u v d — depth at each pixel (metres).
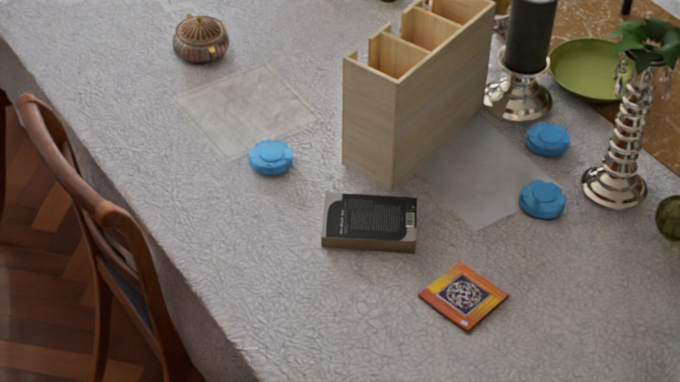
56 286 2.859
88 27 2.412
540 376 1.782
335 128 2.199
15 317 2.783
